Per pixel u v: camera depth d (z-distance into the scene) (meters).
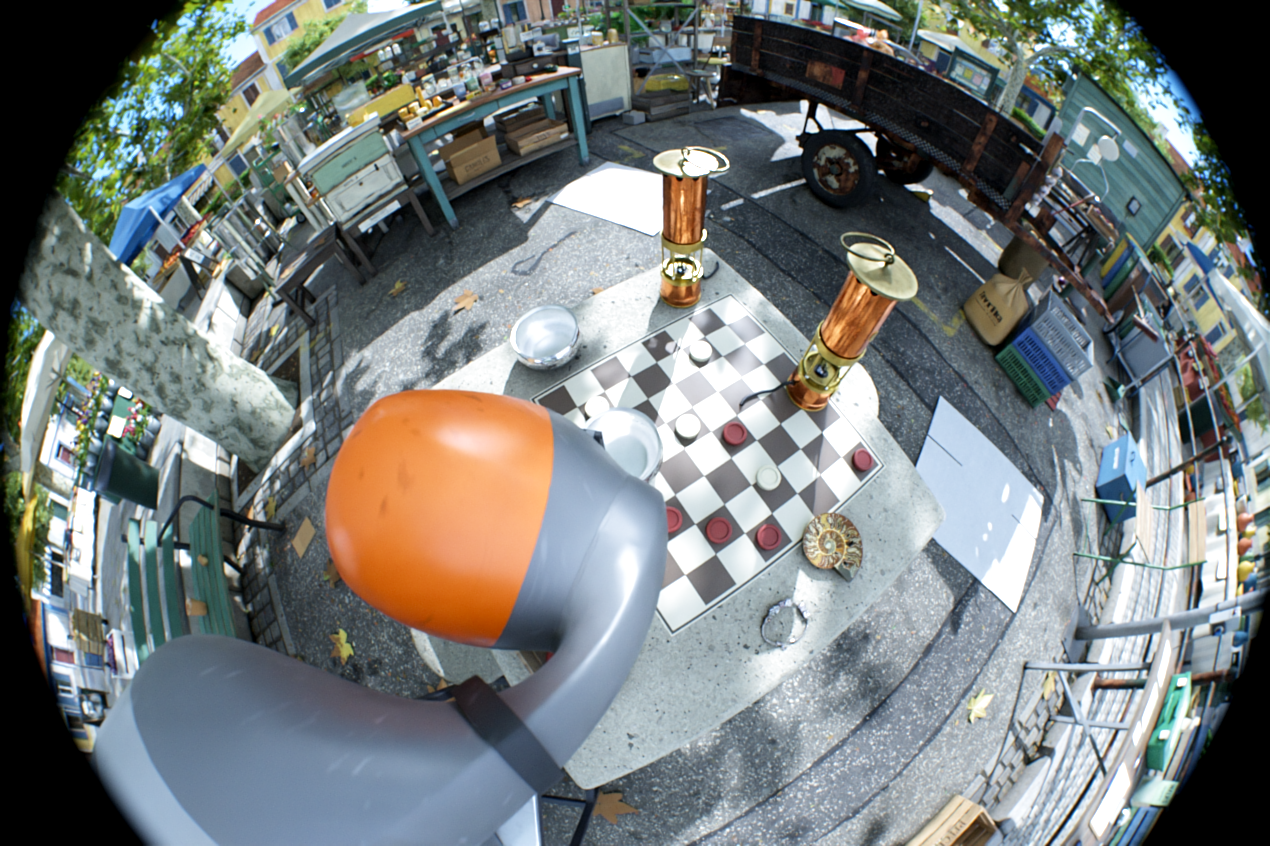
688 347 0.599
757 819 0.753
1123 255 1.349
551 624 0.132
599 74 2.162
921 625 0.986
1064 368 1.000
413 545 0.108
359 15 2.055
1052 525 1.034
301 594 1.108
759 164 2.179
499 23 3.508
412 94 1.423
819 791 0.774
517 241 1.872
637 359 0.593
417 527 0.108
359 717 0.060
